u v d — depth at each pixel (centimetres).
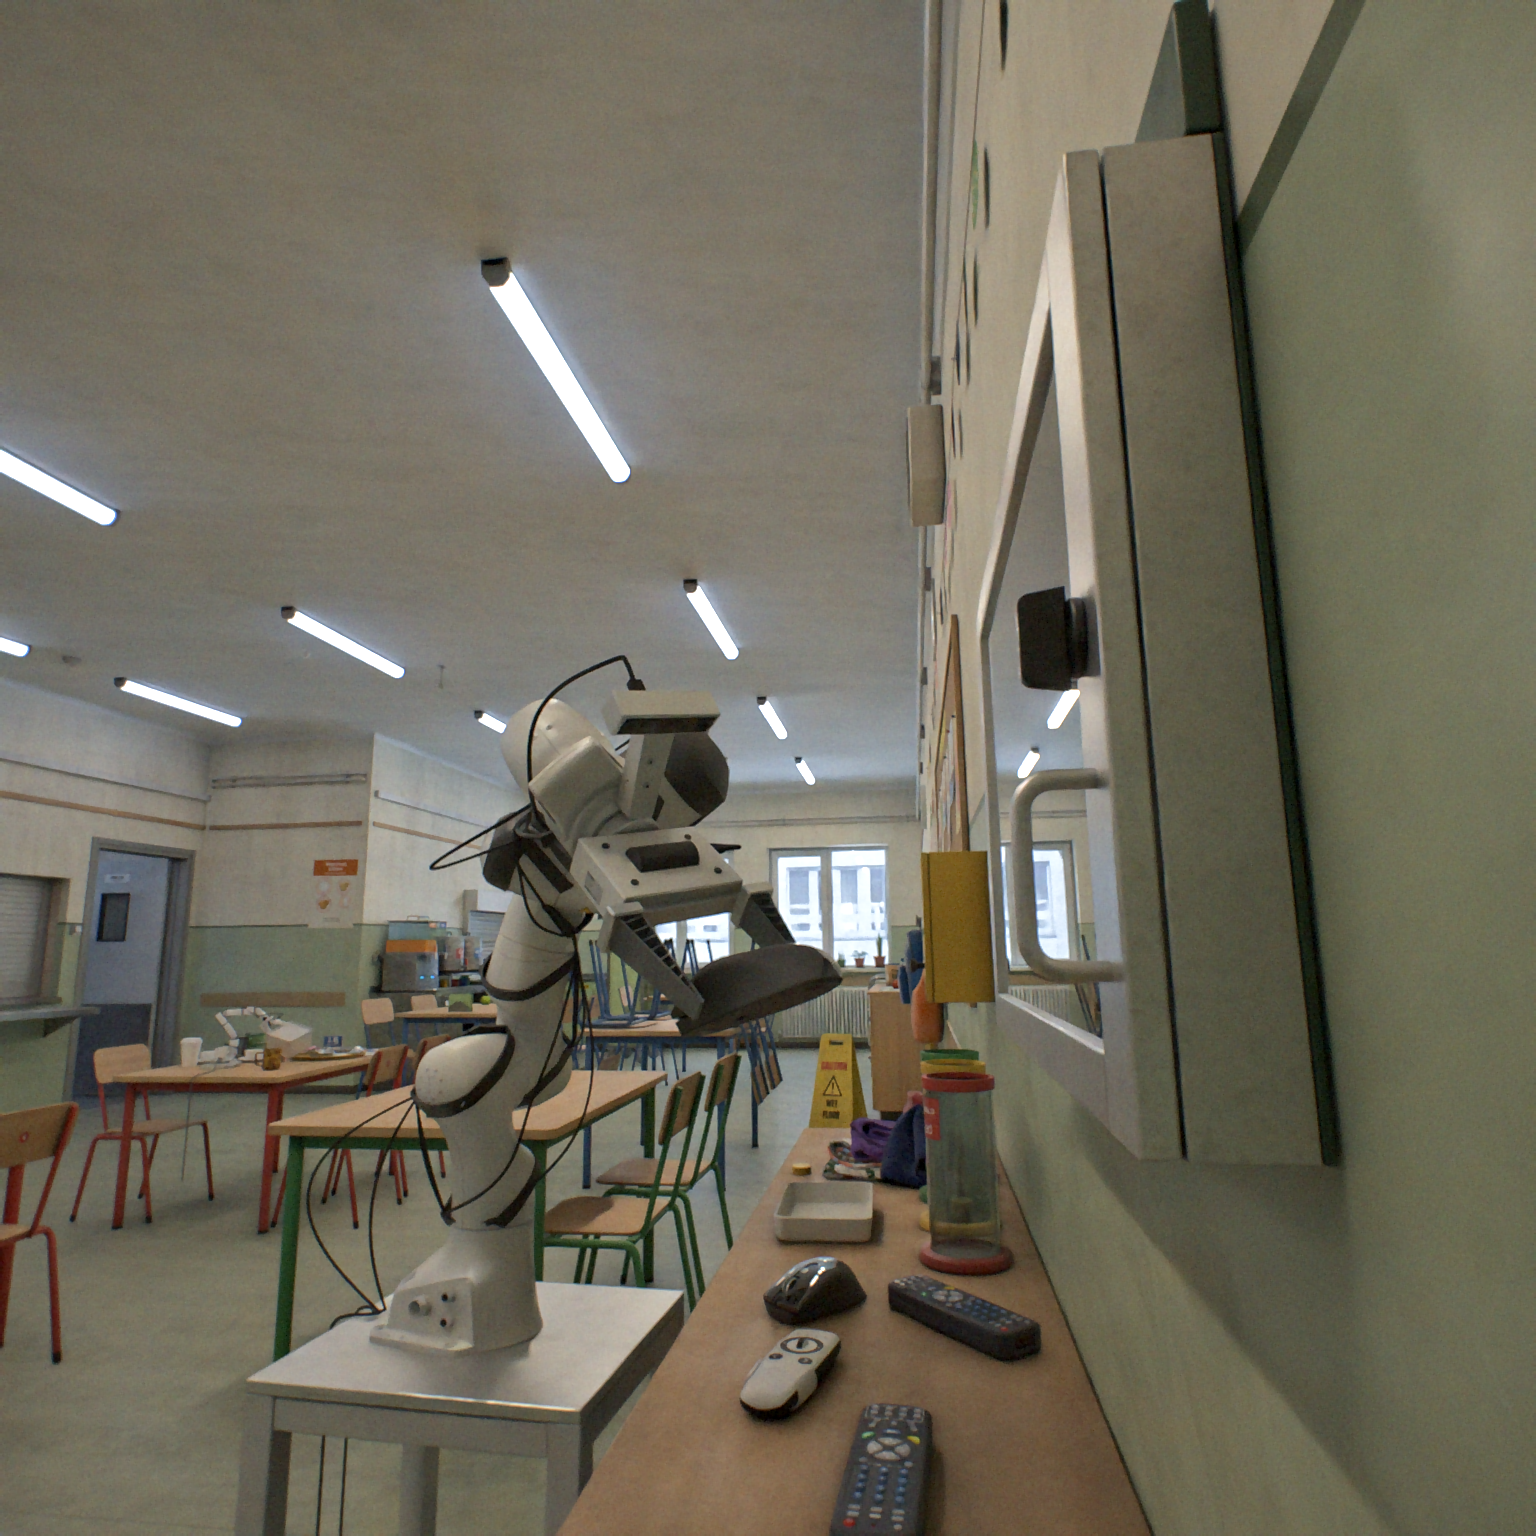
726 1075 331.6
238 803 881.0
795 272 286.9
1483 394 21.8
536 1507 205.2
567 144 240.4
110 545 471.0
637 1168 328.4
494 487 417.0
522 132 236.8
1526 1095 21.2
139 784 804.3
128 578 512.3
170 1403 255.1
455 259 279.8
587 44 214.0
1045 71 78.4
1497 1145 22.4
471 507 435.5
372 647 632.2
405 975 857.3
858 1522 56.4
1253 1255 39.4
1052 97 75.6
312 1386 115.1
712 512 443.3
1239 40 35.8
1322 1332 32.8
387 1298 143.9
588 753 74.7
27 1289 344.4
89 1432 240.0
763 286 292.8
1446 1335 24.9
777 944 66.7
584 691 745.0
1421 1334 26.2
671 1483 64.9
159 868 857.2
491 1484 214.3
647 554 489.3
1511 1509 22.4
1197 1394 48.5
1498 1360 22.7
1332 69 28.5
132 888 857.6
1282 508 33.5
